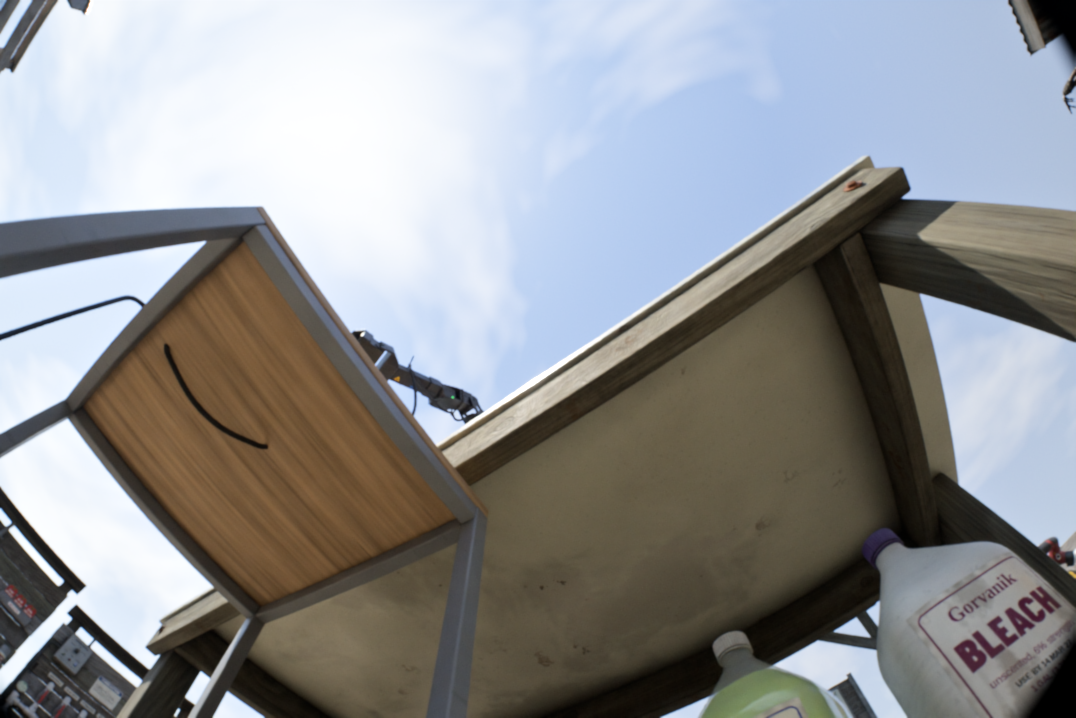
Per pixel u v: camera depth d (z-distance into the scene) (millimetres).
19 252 165
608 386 541
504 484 693
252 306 455
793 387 639
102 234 226
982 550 256
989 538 529
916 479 594
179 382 446
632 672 856
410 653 836
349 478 523
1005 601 209
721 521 719
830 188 544
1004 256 281
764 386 638
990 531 535
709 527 723
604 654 832
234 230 381
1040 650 163
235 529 556
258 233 408
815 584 780
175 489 538
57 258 198
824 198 530
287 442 508
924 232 381
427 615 795
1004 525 521
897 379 537
